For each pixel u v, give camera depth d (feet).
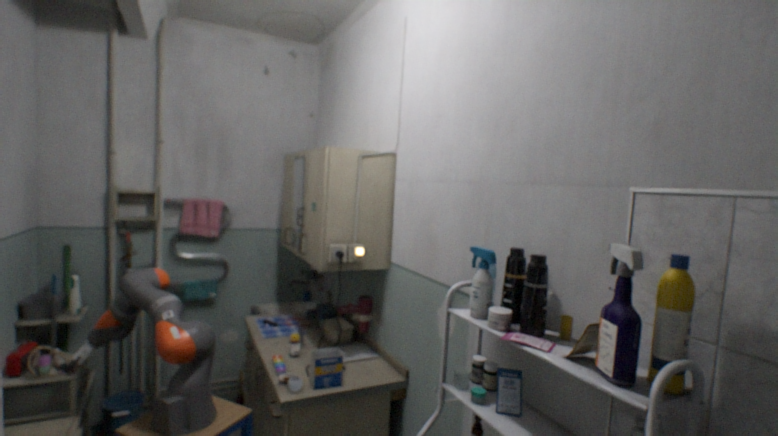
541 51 4.179
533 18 4.284
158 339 5.744
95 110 8.973
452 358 5.441
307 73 10.915
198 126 9.892
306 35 10.100
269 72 10.490
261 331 8.121
